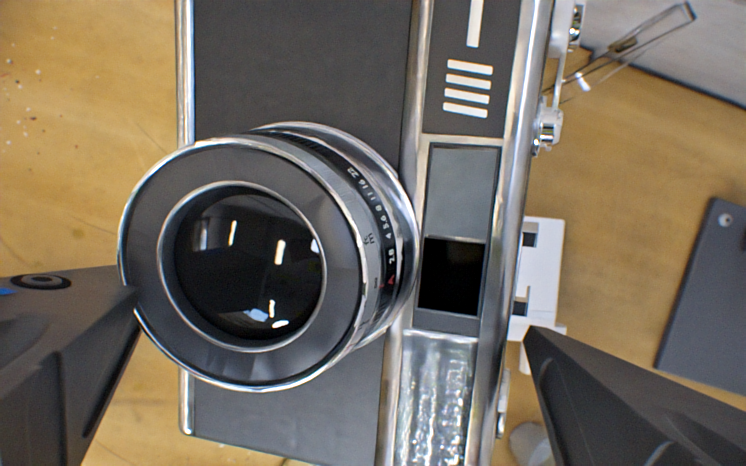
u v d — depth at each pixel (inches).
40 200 14.12
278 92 4.39
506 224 4.06
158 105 14.50
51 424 2.92
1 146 13.95
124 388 14.54
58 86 14.12
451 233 4.19
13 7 13.93
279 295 3.70
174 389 14.74
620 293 16.70
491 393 4.36
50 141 14.12
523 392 16.29
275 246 3.63
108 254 14.40
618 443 3.55
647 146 16.72
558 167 16.30
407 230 4.06
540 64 3.85
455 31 3.91
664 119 16.78
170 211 3.76
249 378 3.82
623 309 16.73
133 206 3.82
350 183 3.62
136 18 14.38
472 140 4.00
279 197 3.52
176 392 14.75
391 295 3.94
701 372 16.82
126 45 14.35
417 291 4.35
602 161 16.51
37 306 3.24
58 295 3.48
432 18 3.96
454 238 4.22
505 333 4.44
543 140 4.17
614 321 16.69
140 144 14.46
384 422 4.65
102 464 14.50
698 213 17.04
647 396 3.76
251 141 3.44
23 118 14.02
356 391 4.72
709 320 16.82
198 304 3.95
